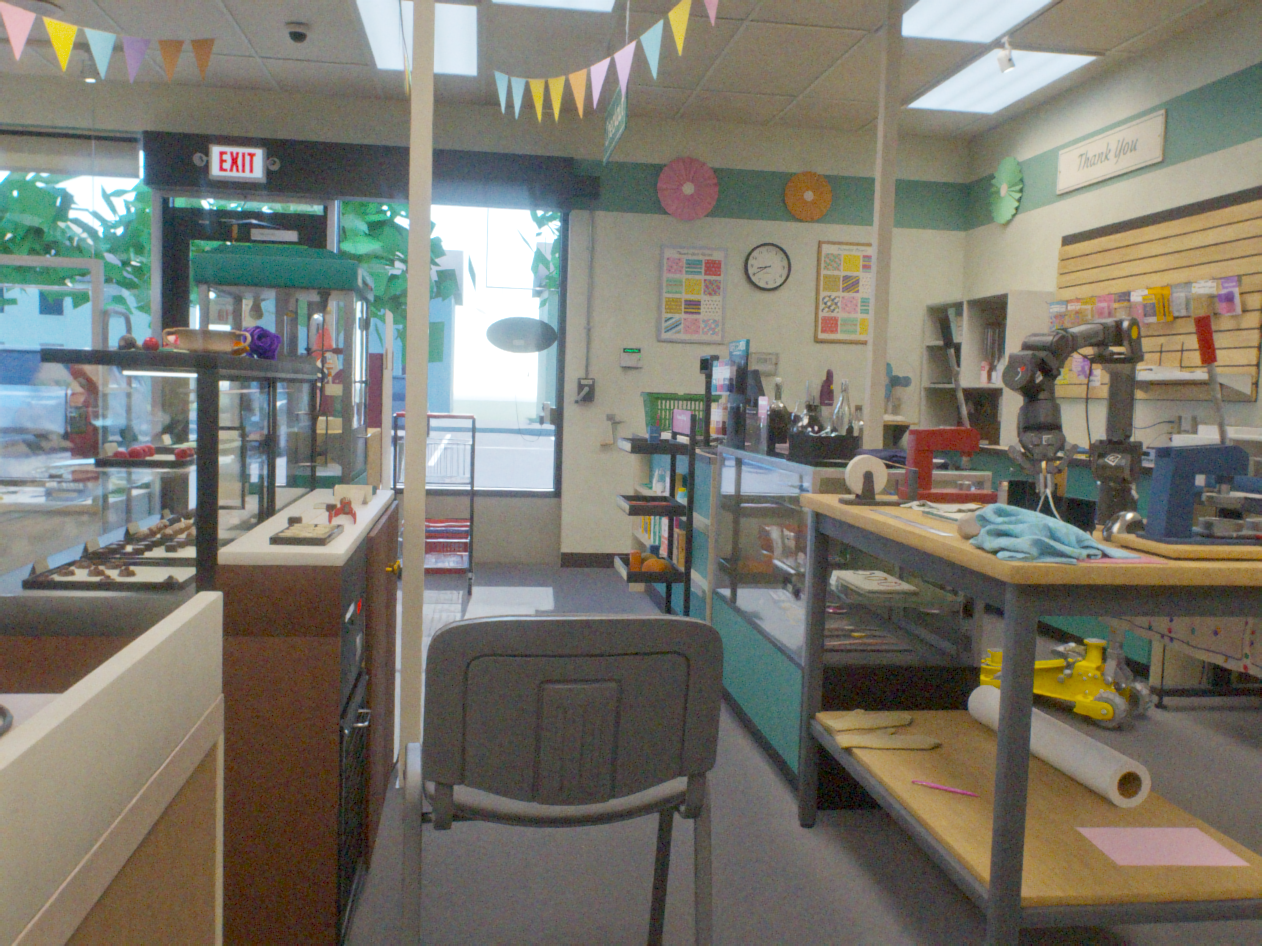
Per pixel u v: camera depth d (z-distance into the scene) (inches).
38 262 228.96
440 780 69.10
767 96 254.86
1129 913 75.33
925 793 93.96
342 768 78.67
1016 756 72.95
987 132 281.27
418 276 121.65
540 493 286.04
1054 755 99.55
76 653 74.84
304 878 78.12
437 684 67.59
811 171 286.09
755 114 272.86
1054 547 72.46
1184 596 74.14
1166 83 207.73
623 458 284.81
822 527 113.85
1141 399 212.67
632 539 253.07
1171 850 83.54
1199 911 76.07
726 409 173.40
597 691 68.38
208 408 74.86
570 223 278.48
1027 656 72.53
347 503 98.36
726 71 237.55
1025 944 94.08
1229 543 77.22
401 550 257.69
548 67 238.76
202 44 213.71
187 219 271.84
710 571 168.72
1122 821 89.10
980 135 285.20
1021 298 245.44
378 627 100.47
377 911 96.10
